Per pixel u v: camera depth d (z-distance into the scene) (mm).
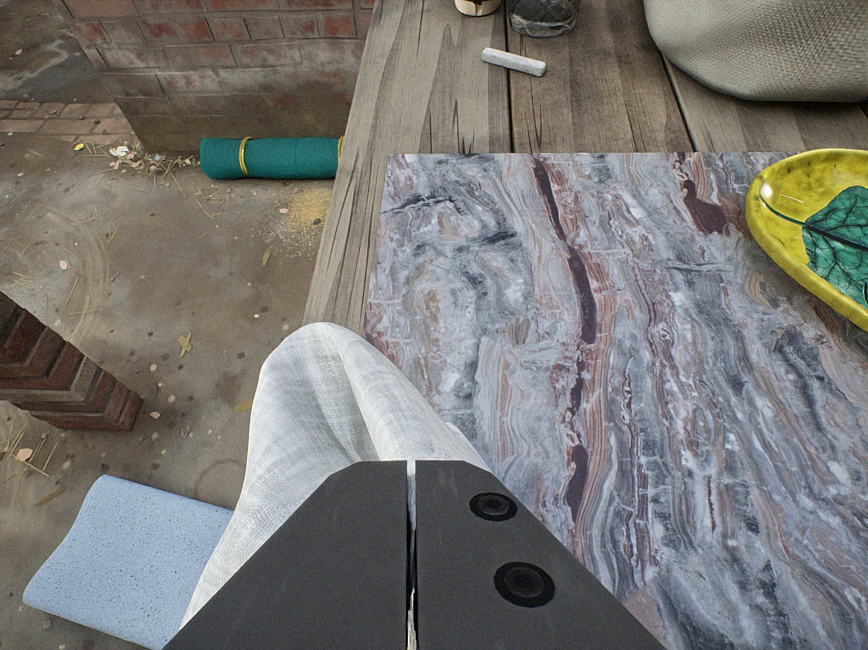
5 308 1020
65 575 1147
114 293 1708
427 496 88
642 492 306
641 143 479
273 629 60
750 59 460
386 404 134
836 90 453
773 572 279
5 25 2780
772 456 313
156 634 1069
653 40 572
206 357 1551
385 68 569
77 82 2421
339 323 385
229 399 1470
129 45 1726
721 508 298
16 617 1190
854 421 322
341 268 415
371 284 402
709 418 328
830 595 272
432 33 604
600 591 67
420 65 569
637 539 292
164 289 1706
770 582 277
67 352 1183
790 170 412
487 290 393
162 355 1564
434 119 515
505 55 549
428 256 415
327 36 1659
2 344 1020
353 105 535
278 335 1581
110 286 1725
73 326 1642
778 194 409
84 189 2004
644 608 273
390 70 567
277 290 1678
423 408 152
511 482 313
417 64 570
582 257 406
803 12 407
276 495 126
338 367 192
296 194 1924
